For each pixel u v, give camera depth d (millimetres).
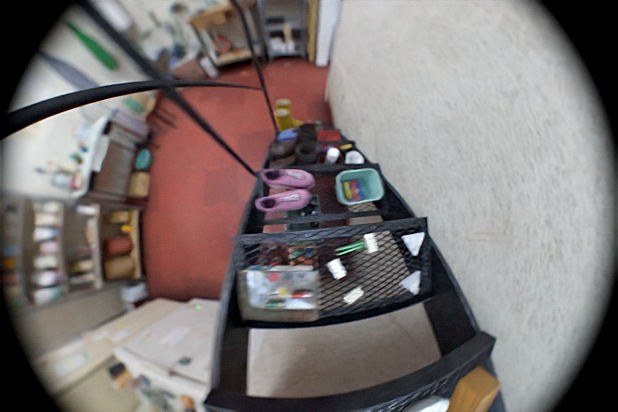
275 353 378
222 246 1170
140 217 1181
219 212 1203
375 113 513
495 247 144
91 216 620
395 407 81
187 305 919
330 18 808
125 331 437
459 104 171
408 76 276
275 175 463
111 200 884
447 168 247
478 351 89
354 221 980
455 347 159
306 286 272
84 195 529
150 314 713
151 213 1190
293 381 266
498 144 121
